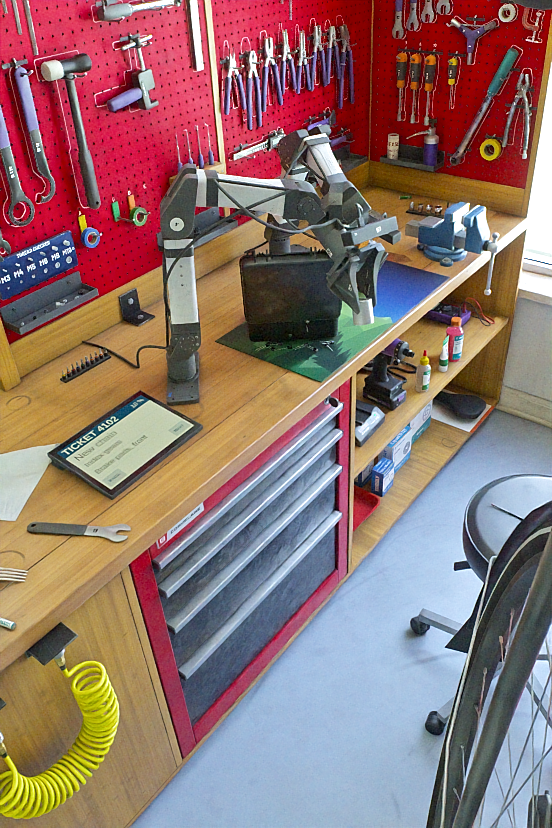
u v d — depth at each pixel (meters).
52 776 1.176
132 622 1.299
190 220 1.317
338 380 1.579
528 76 1.999
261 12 1.821
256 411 1.468
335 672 1.939
